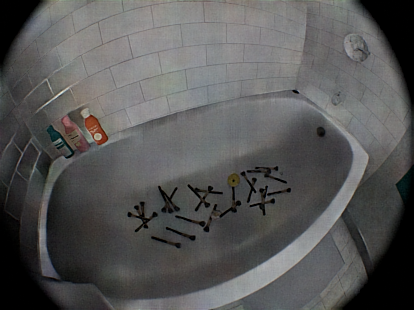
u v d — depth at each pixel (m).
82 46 0.291
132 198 0.754
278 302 0.328
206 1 0.342
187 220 0.655
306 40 0.550
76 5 0.152
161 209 0.688
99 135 0.527
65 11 0.140
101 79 0.422
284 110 0.809
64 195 0.453
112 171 0.659
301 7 0.377
